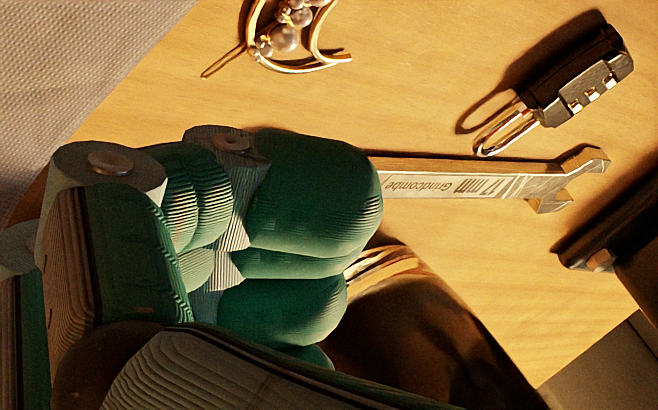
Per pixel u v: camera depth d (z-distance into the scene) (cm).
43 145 33.7
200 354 11.5
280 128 40.4
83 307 12.6
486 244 57.4
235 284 18.9
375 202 16.9
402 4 37.9
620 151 56.2
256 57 35.7
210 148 16.5
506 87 45.6
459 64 42.6
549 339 75.3
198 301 19.6
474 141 46.3
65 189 14.9
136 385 11.3
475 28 41.1
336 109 41.1
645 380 173.5
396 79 41.4
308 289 19.8
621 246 63.1
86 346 12.0
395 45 39.6
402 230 51.5
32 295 15.9
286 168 16.6
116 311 12.5
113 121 35.7
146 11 31.2
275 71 37.0
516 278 63.2
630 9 45.4
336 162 16.8
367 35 38.4
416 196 47.3
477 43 42.0
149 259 13.4
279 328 19.9
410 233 52.1
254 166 16.3
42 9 29.6
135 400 11.3
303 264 18.7
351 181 16.7
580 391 155.6
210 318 19.8
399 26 38.8
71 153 15.4
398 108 43.0
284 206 16.6
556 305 70.3
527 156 51.6
